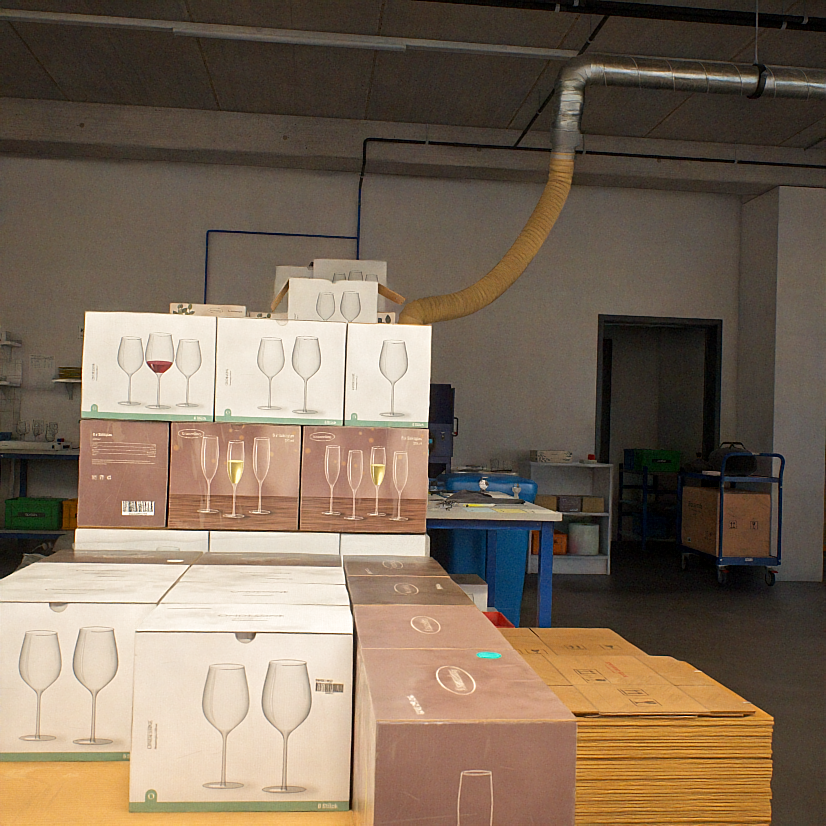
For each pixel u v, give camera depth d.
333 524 2.169
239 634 1.270
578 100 3.985
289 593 1.556
